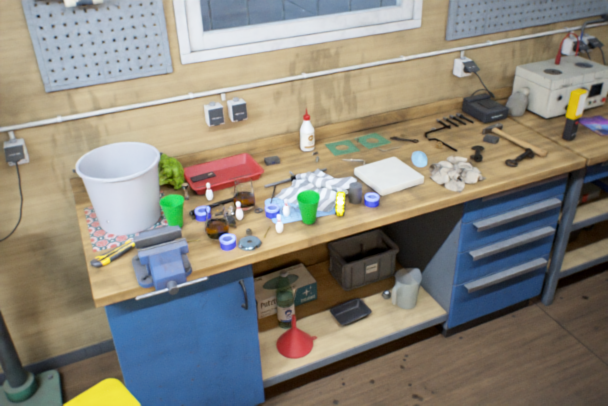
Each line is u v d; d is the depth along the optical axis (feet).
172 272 5.523
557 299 9.762
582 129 8.785
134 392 6.715
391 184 7.300
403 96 9.089
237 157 8.012
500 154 8.144
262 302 8.543
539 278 9.149
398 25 8.400
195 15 7.165
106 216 6.476
